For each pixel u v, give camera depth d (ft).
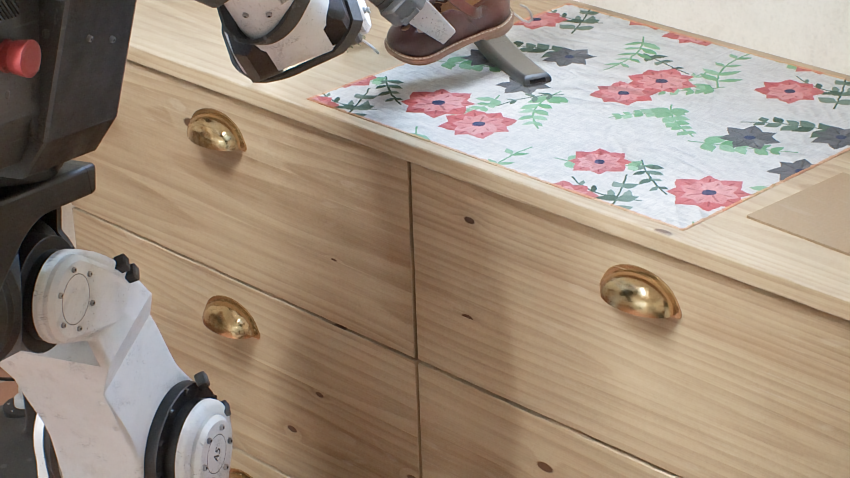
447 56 8.284
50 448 7.404
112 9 6.231
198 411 7.340
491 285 7.479
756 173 7.155
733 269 6.587
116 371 6.999
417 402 8.004
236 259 8.542
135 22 8.783
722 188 7.052
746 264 6.544
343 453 8.440
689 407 6.967
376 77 8.100
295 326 8.399
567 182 7.139
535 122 7.634
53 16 5.992
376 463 8.303
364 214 7.863
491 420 7.716
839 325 6.399
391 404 8.113
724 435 6.893
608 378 7.201
